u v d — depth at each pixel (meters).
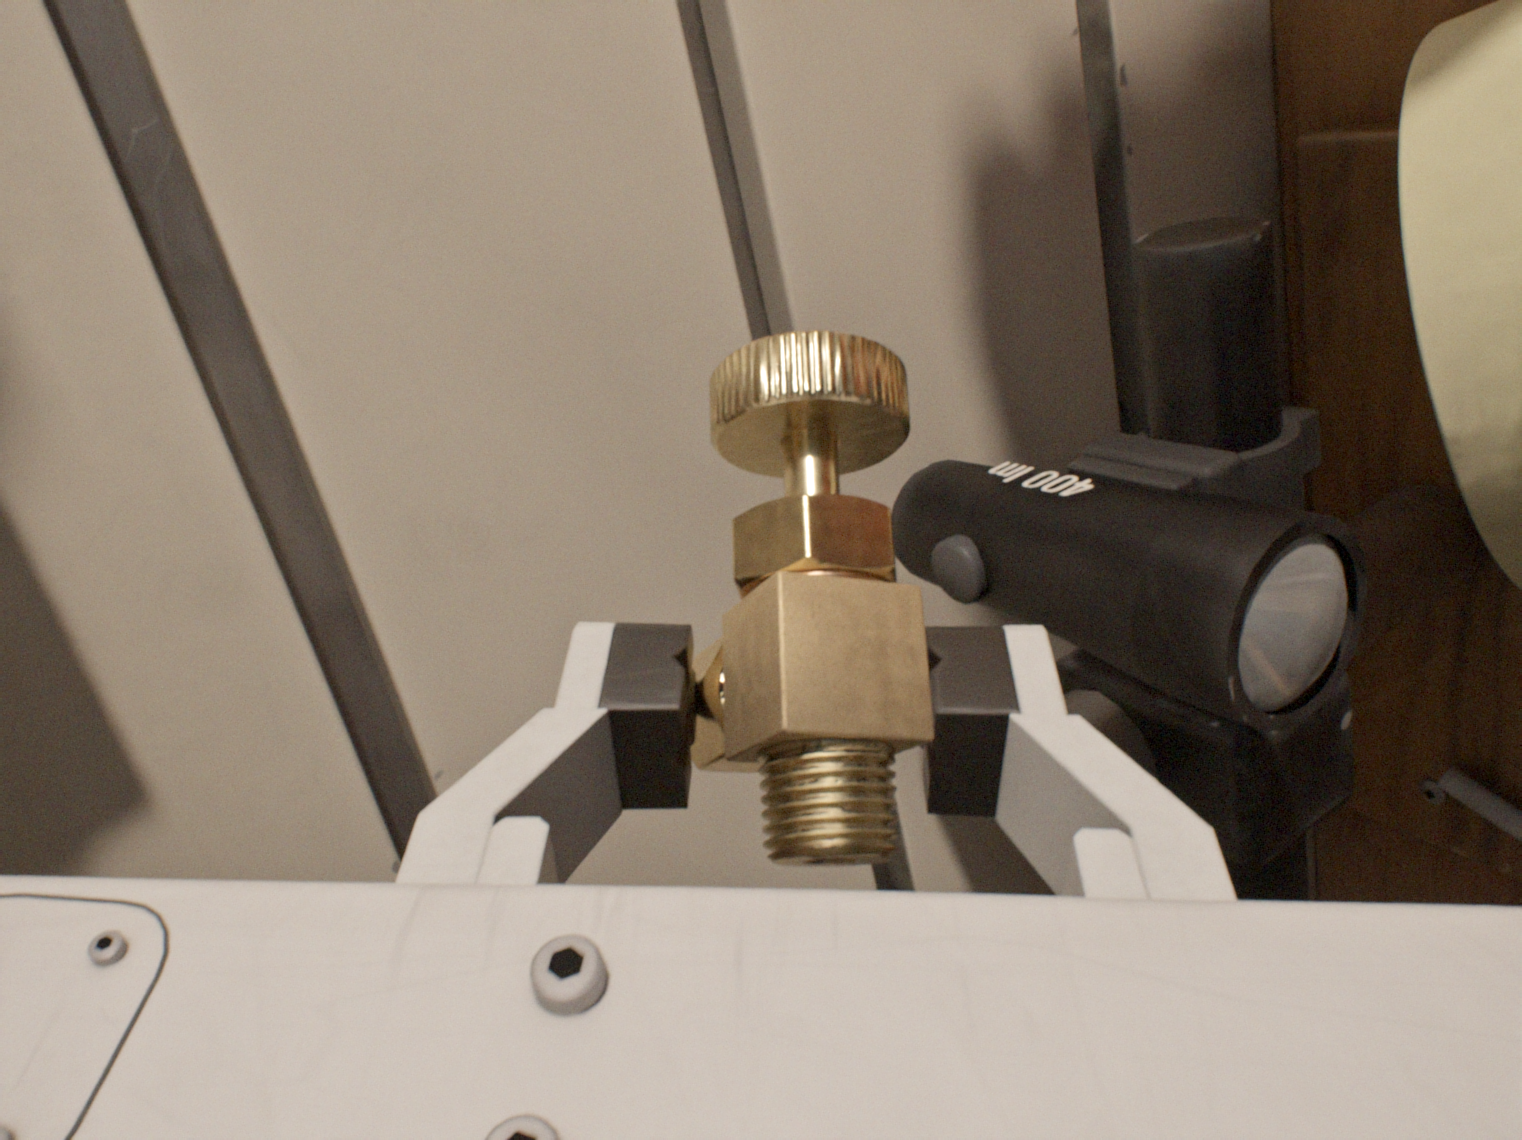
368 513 0.209
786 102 0.235
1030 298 0.281
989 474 0.215
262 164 0.188
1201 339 0.204
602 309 0.224
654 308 0.229
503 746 0.133
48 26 0.170
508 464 0.221
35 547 0.183
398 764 0.234
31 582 0.184
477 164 0.206
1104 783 0.125
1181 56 0.289
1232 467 0.203
